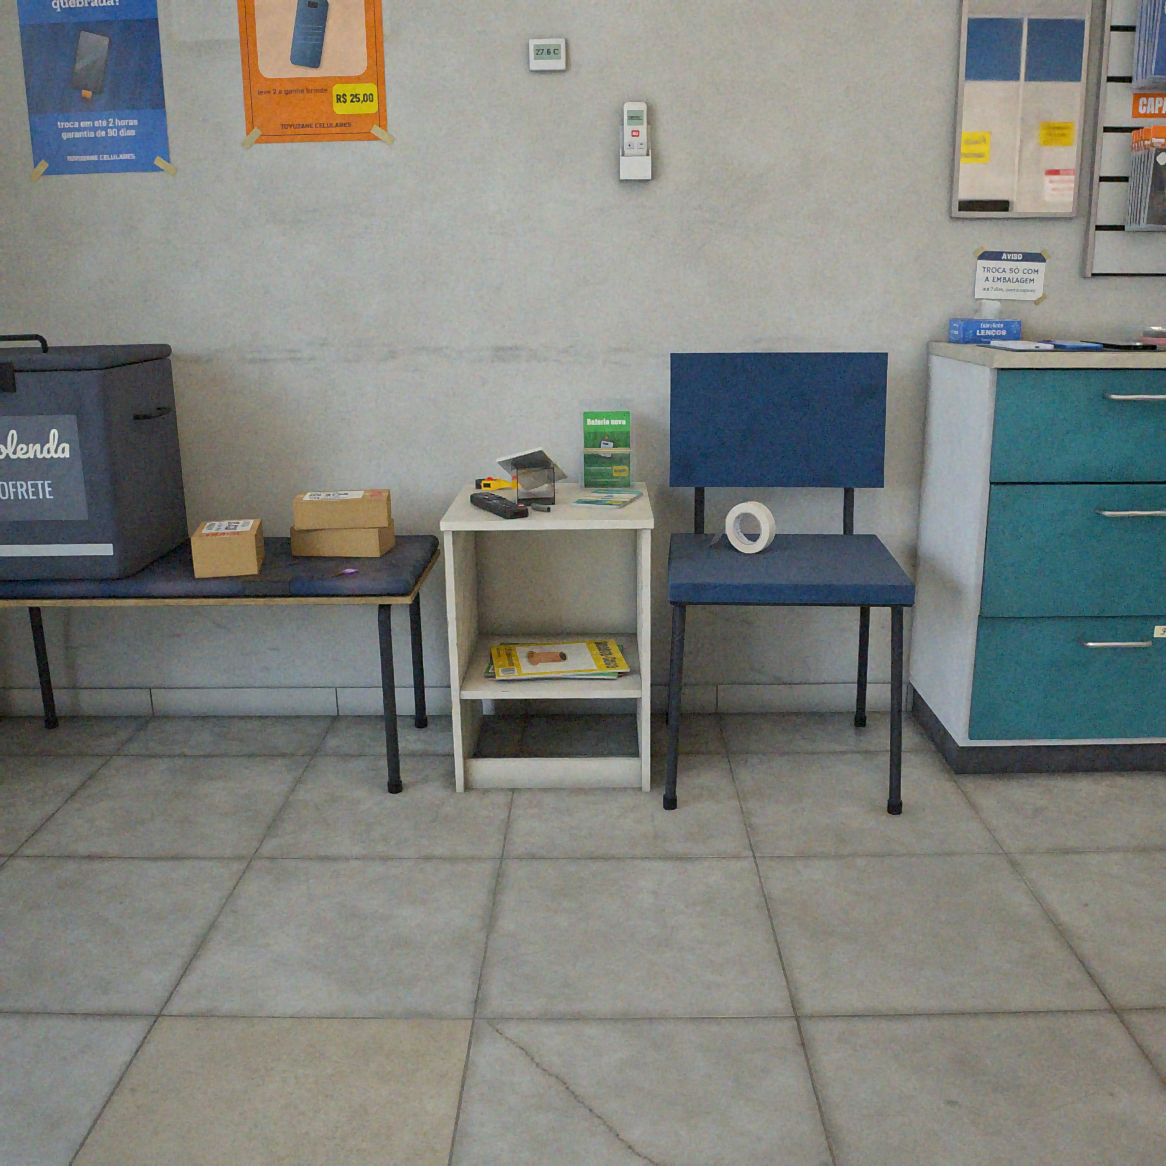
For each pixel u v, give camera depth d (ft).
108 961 5.468
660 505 8.213
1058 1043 4.785
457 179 7.630
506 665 7.469
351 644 8.519
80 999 5.166
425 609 8.440
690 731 8.259
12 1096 4.517
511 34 7.382
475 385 7.998
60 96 7.497
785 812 6.976
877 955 5.466
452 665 7.078
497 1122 4.393
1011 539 6.804
